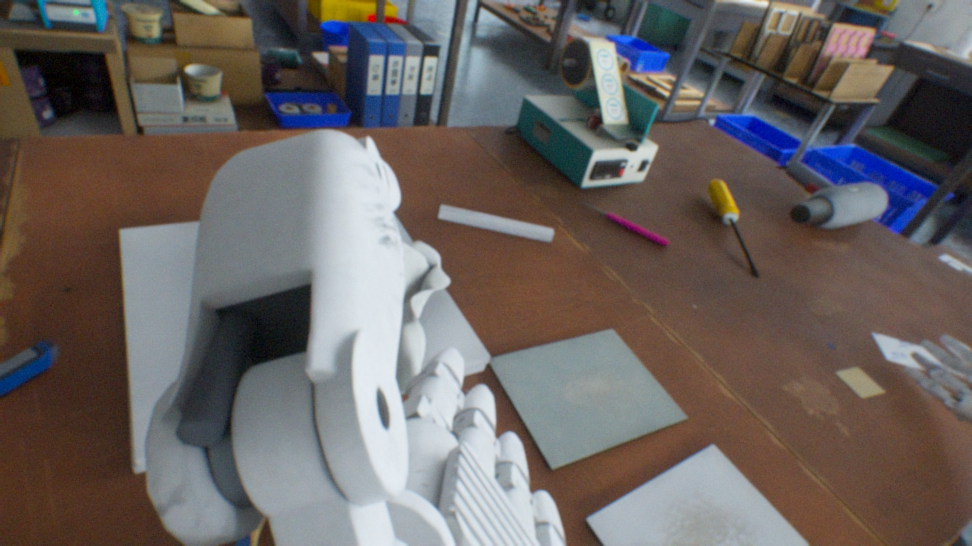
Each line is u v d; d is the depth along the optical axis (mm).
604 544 405
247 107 2125
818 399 595
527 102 967
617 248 763
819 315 734
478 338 559
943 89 3985
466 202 777
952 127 3975
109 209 599
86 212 587
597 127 900
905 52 3615
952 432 598
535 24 4337
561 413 497
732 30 3058
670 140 1177
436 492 74
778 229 928
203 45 1930
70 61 1843
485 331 570
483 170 870
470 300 605
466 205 770
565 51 927
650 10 5389
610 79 892
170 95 1756
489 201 793
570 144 883
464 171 853
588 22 5958
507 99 3372
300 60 2567
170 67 1796
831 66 2393
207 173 696
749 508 458
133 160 685
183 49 1890
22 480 360
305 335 52
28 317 463
